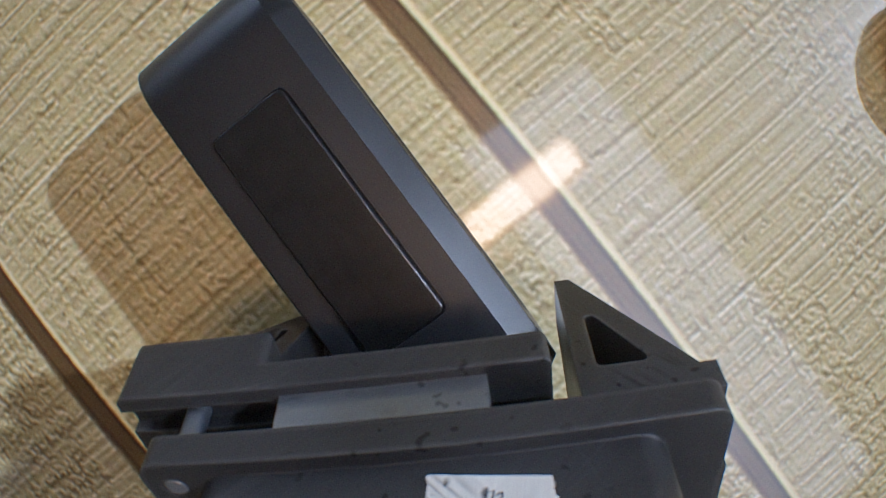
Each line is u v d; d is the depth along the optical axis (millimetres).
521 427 106
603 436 105
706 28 227
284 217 157
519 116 230
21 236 233
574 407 108
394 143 159
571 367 156
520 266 233
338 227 156
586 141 230
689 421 103
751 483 240
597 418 105
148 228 232
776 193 231
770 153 230
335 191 155
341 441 110
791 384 237
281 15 155
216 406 131
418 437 108
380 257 156
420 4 227
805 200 232
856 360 236
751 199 232
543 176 231
